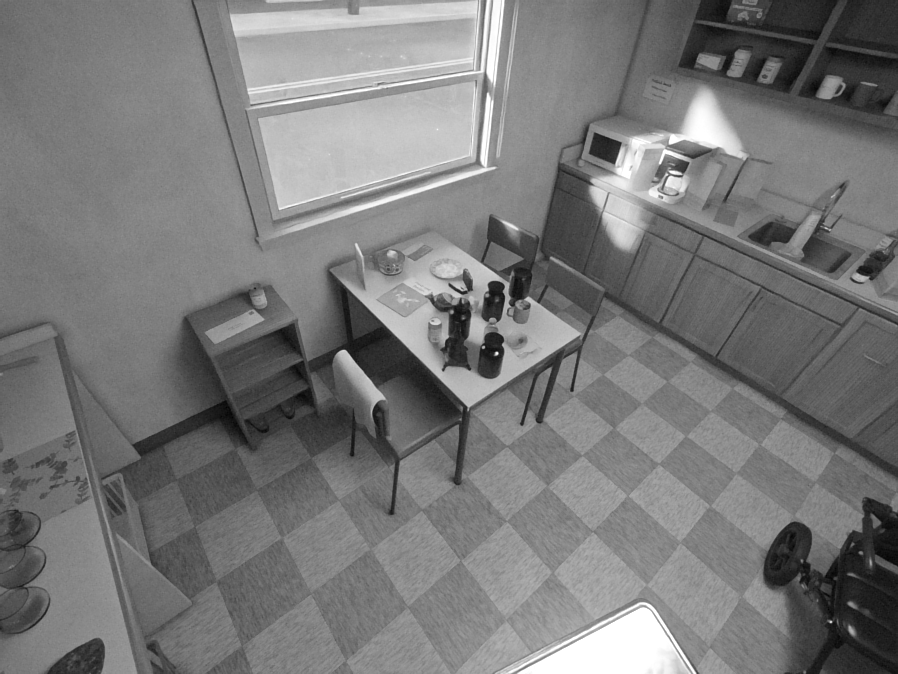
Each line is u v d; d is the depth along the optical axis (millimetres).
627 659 1196
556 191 3478
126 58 1487
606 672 1173
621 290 3377
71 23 1363
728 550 2177
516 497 2326
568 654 1198
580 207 3371
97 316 1877
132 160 1653
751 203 2874
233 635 1828
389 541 2132
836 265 2631
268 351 2341
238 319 2090
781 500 2384
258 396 2383
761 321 2679
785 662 1850
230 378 2185
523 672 1164
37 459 1397
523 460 2488
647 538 2201
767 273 2542
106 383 2063
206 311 2123
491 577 2036
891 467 2524
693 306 2981
